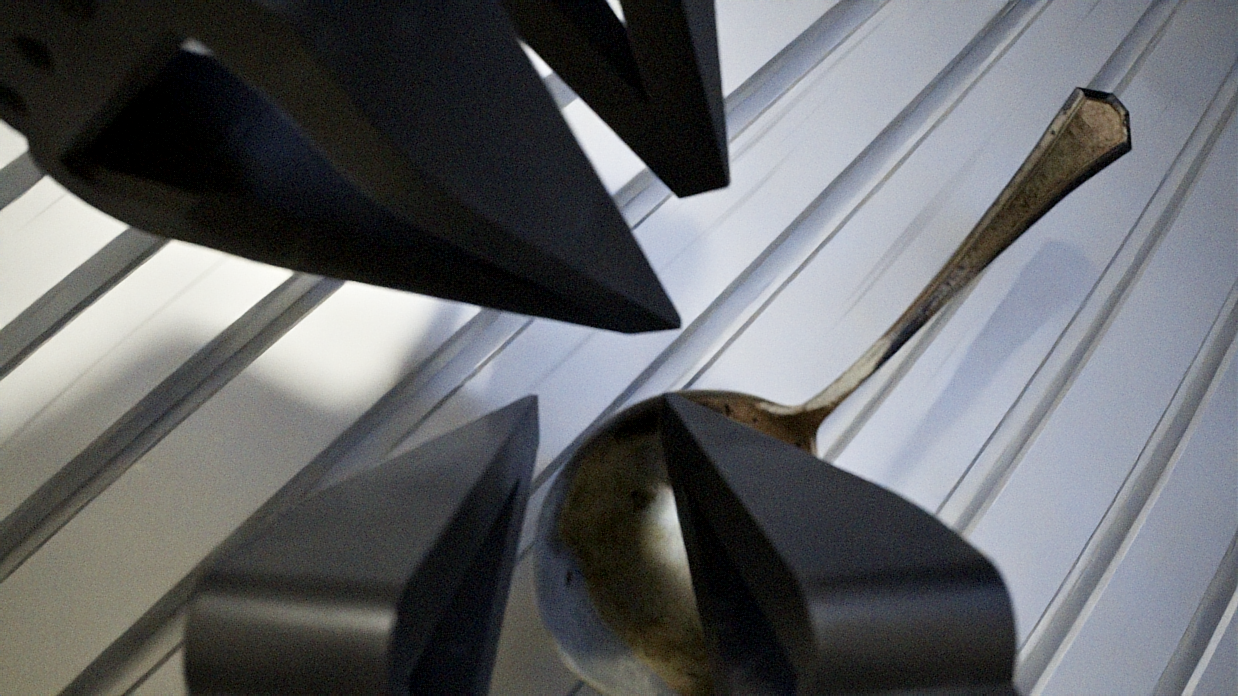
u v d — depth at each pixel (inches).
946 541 3.09
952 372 8.27
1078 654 7.47
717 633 4.27
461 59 2.55
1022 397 8.83
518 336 7.73
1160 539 8.00
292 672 2.68
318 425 7.18
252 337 7.75
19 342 7.26
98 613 6.37
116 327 7.18
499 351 7.66
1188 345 8.86
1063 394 8.42
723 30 9.30
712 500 4.22
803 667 2.84
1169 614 7.74
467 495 3.71
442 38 2.46
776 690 4.03
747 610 4.38
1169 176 10.29
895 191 8.91
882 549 3.06
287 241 3.44
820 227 9.16
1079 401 8.39
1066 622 7.76
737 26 9.35
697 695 4.95
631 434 5.72
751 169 8.72
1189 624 7.75
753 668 4.12
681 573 5.75
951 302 8.86
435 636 4.25
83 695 6.47
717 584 4.50
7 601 6.27
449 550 3.43
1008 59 9.86
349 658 2.68
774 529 3.30
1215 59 10.60
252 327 7.61
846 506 3.50
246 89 3.37
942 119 9.38
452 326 7.66
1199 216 9.54
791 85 9.23
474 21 2.59
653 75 4.56
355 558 3.01
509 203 2.88
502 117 2.79
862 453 7.84
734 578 4.53
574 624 4.99
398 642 2.78
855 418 8.32
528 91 2.93
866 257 8.57
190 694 2.70
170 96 3.32
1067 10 10.36
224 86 3.36
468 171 2.64
